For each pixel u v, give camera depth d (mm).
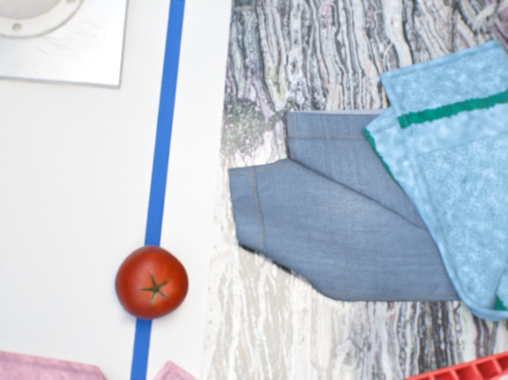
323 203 1160
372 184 1151
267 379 1141
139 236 1163
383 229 1161
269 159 1175
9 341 1145
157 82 1188
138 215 1166
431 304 1154
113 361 1143
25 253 1158
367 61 1193
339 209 1161
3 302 1150
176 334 1148
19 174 1171
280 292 1154
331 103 1185
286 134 1180
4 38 1180
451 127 1154
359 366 1144
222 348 1145
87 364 1138
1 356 1140
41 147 1176
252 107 1184
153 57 1192
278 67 1190
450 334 1150
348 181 1150
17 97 1183
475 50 1187
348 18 1200
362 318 1151
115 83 1174
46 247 1160
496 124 1156
